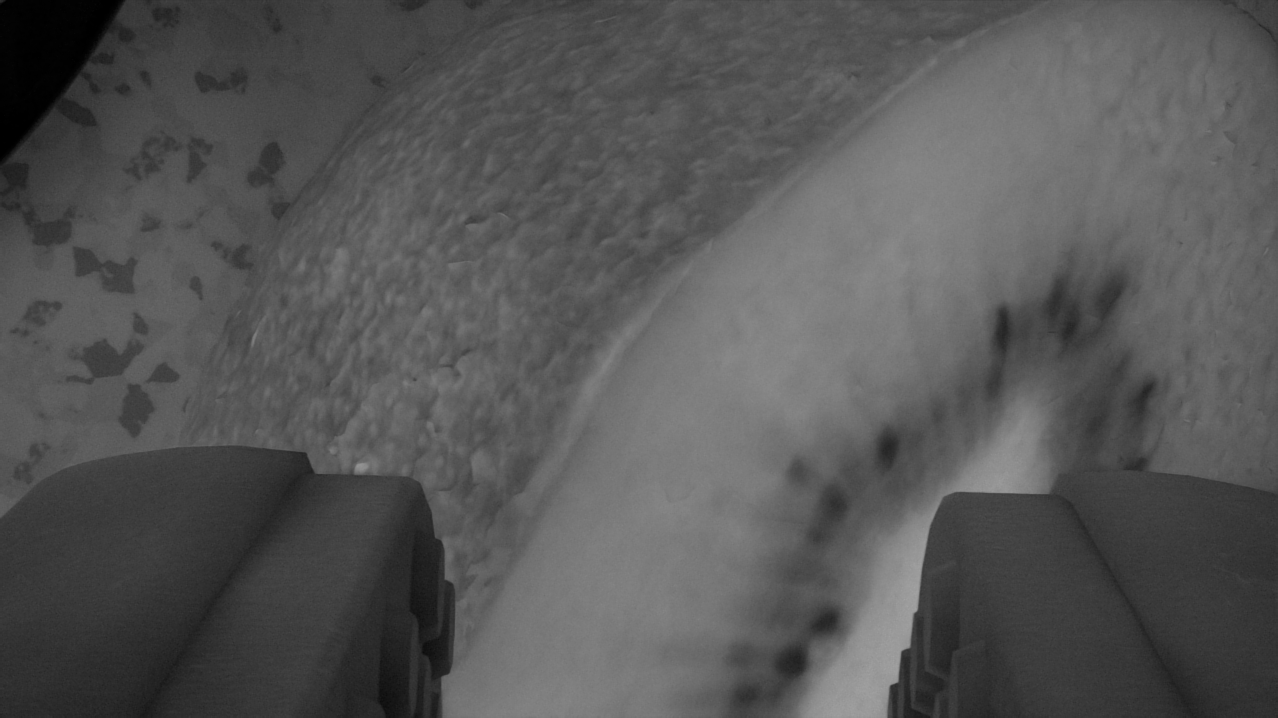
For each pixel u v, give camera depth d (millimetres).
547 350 122
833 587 135
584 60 131
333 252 132
